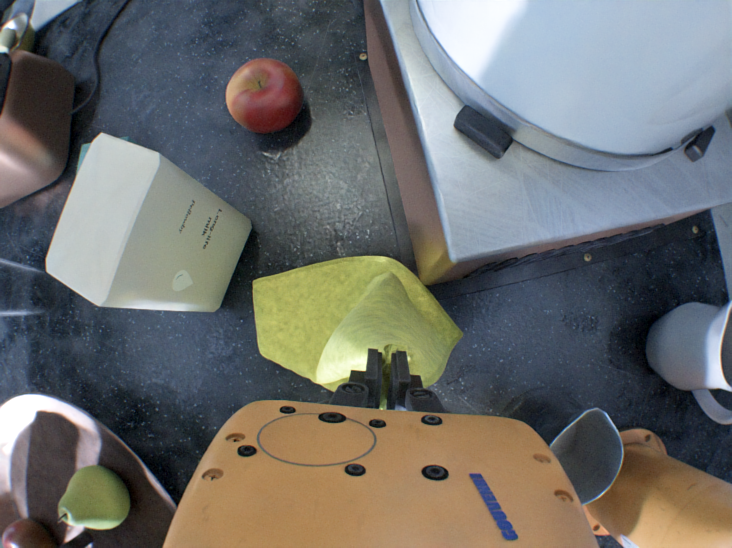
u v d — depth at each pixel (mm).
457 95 194
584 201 189
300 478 85
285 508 74
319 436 106
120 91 429
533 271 386
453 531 70
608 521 295
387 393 197
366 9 302
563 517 75
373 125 406
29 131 337
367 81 412
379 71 324
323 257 397
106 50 439
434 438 110
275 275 392
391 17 203
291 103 368
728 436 357
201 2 440
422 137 196
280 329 380
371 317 280
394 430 114
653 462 291
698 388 296
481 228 189
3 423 325
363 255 396
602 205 188
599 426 304
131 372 390
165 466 378
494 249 188
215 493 78
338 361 267
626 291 384
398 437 109
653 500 246
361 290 383
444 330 377
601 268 388
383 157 402
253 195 406
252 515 71
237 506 74
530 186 190
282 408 122
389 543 66
